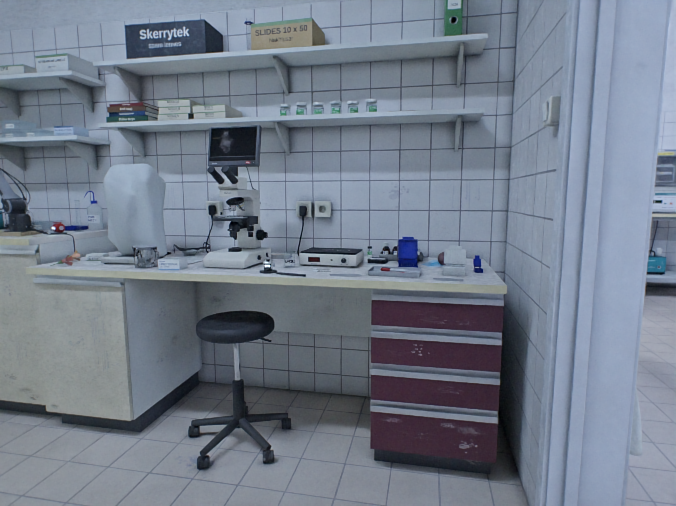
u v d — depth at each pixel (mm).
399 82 2087
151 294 2025
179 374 2274
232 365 2468
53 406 1981
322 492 1583
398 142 2124
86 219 2535
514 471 1703
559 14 1299
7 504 1524
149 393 2029
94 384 1919
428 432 1639
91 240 2270
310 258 1885
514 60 1975
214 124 2119
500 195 2062
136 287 1919
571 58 1143
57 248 2062
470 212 2099
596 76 1119
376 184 2172
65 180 2529
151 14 2300
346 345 2315
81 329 1895
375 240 2210
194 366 2421
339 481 1646
